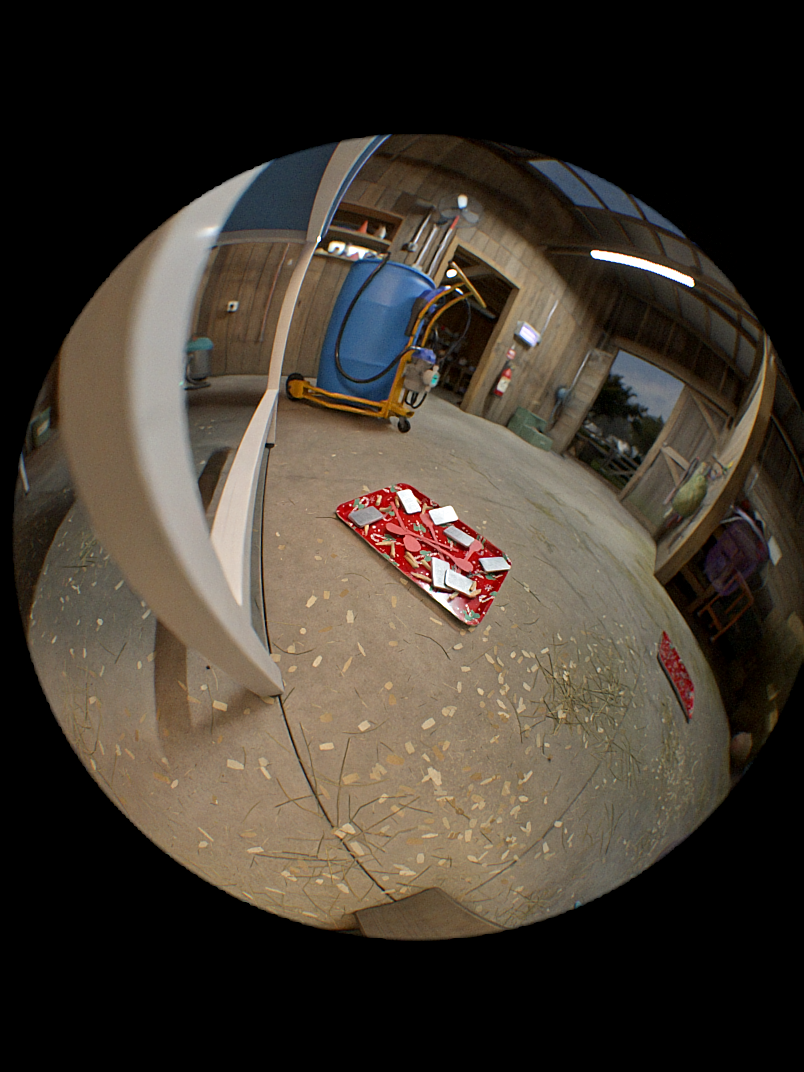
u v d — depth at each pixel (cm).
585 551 97.0
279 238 19.0
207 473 50.0
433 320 88.8
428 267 134.6
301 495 57.7
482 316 435.4
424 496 74.7
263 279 89.2
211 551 9.1
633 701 39.1
